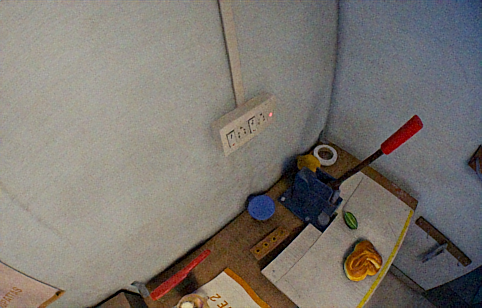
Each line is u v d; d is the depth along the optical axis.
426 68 0.409
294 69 0.571
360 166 0.426
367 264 0.488
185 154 0.468
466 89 0.292
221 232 0.758
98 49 0.235
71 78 0.228
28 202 0.242
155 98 0.349
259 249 0.664
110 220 0.408
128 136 0.349
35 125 0.213
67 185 0.298
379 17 0.453
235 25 0.368
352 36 0.594
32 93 0.189
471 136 0.330
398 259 0.916
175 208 0.541
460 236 0.444
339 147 0.948
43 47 0.170
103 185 0.357
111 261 0.469
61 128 0.251
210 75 0.400
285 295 0.554
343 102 0.820
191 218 0.615
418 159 0.602
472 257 0.352
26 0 0.107
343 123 0.886
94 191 0.348
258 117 0.510
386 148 0.332
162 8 0.262
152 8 0.252
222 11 0.322
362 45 0.583
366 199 0.695
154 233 0.535
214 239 0.741
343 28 0.602
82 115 0.269
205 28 0.333
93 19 0.203
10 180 0.202
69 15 0.173
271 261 0.649
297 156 0.862
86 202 0.343
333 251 0.594
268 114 0.531
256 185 0.784
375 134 0.756
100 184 0.351
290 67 0.554
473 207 0.365
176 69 0.345
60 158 0.269
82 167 0.308
